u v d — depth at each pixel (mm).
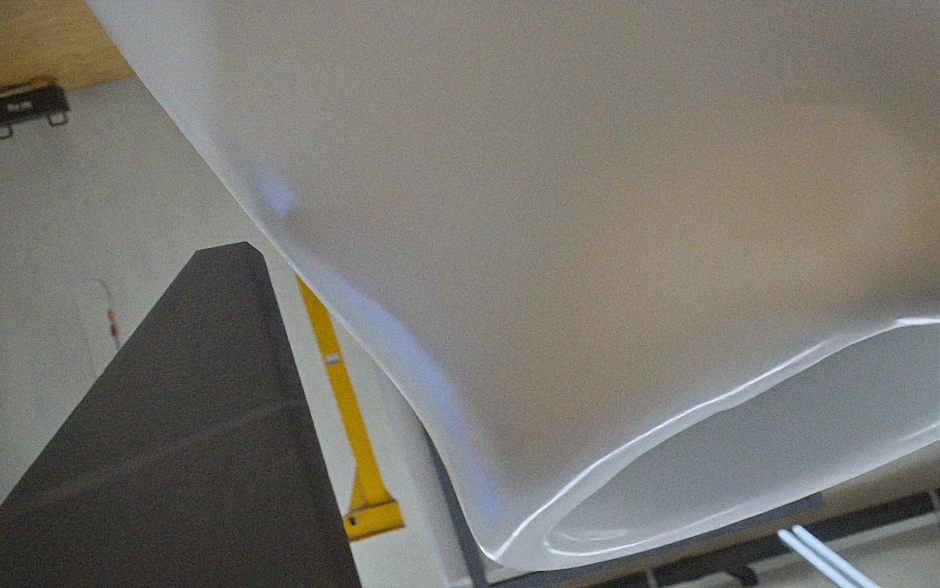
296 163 103
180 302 103
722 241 88
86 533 82
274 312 102
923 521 7808
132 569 79
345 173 100
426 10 95
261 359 96
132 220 7354
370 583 7501
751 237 87
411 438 3361
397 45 96
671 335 89
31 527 83
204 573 78
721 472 127
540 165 94
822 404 128
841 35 96
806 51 95
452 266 98
